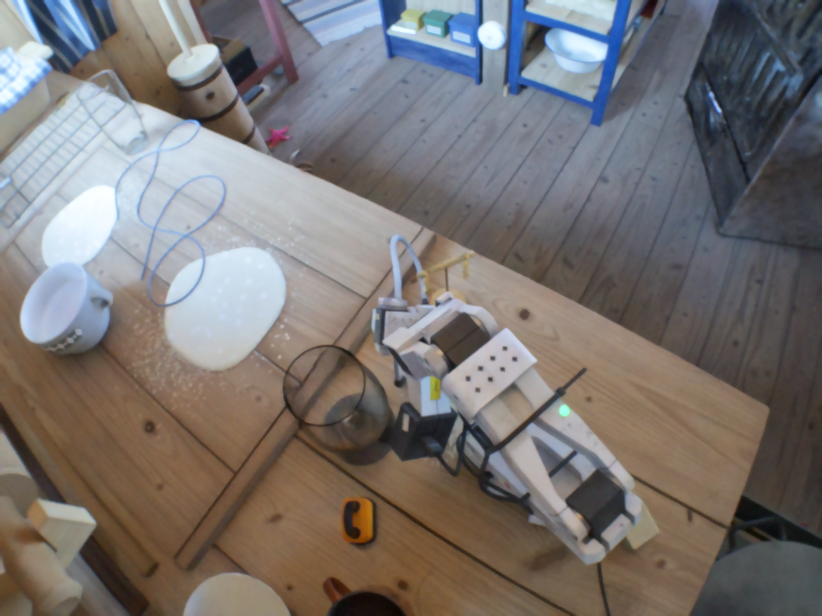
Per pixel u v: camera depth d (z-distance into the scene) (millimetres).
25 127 922
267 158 700
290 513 478
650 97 1854
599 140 1754
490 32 1642
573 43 1843
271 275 593
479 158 1767
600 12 1435
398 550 450
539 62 1826
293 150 1907
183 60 1386
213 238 639
